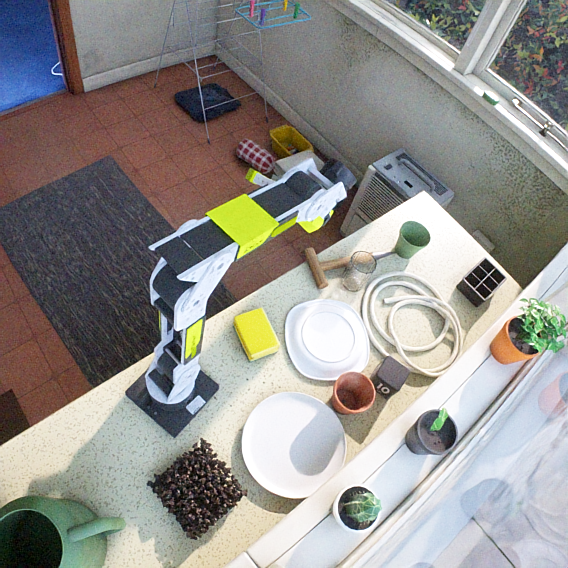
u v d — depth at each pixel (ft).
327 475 2.773
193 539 2.452
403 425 2.673
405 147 6.552
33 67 8.052
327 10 6.309
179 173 7.203
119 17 7.151
